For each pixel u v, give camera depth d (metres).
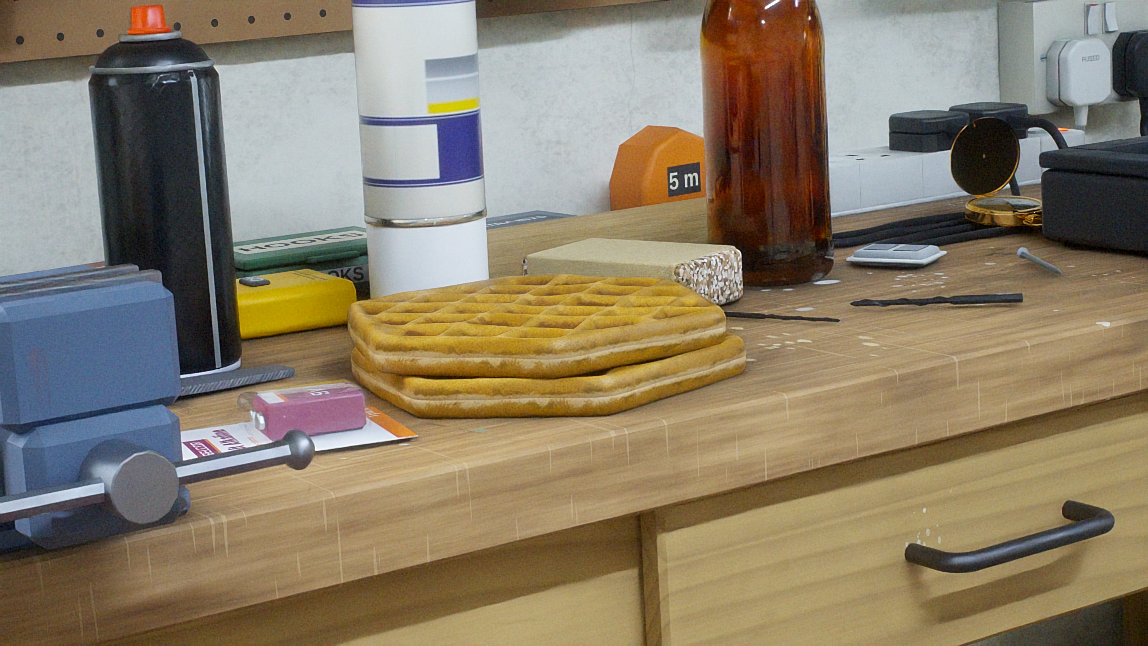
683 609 1.086
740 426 1.067
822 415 1.094
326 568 0.952
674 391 1.085
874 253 1.394
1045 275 1.343
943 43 1.815
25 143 1.402
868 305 1.265
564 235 1.399
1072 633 1.981
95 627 0.897
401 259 1.233
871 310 1.269
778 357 1.161
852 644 1.150
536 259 1.315
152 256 1.166
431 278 1.233
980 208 1.500
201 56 1.172
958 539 1.182
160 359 0.845
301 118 1.505
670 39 1.664
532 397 1.057
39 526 0.824
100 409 0.835
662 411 1.060
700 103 1.686
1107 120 1.929
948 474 1.173
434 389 1.065
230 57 1.472
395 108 1.216
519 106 1.598
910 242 1.479
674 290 1.177
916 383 1.126
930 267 1.391
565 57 1.615
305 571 0.947
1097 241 1.404
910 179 1.641
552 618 1.069
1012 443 1.196
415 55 1.210
